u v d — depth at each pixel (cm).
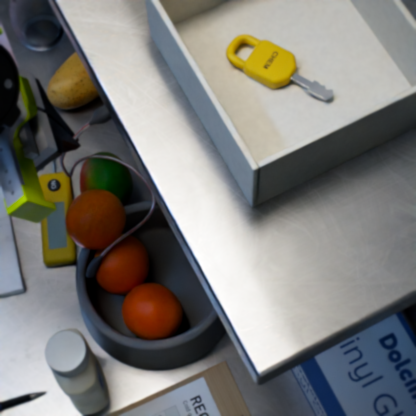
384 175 53.4
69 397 91.8
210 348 101.7
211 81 55.9
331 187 53.1
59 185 109.2
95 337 100.8
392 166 53.6
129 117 55.4
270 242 51.8
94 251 101.7
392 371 93.9
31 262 107.4
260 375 48.8
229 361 101.8
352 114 54.7
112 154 106.4
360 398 92.8
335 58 56.4
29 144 68.8
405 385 93.2
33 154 68.8
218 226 52.3
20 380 101.5
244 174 50.6
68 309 104.9
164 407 99.3
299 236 51.9
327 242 51.7
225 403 99.5
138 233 106.5
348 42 56.8
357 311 50.0
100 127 114.8
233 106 55.1
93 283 103.6
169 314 96.0
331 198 52.8
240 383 100.8
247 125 54.5
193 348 98.3
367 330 95.7
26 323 104.3
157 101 55.9
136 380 101.2
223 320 51.2
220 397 99.8
